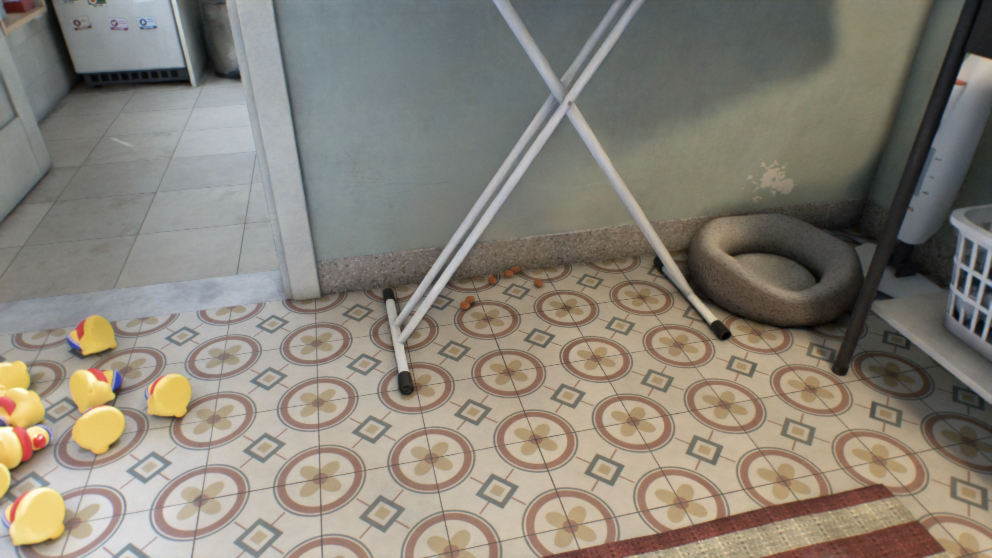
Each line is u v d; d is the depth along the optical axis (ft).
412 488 3.790
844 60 5.507
